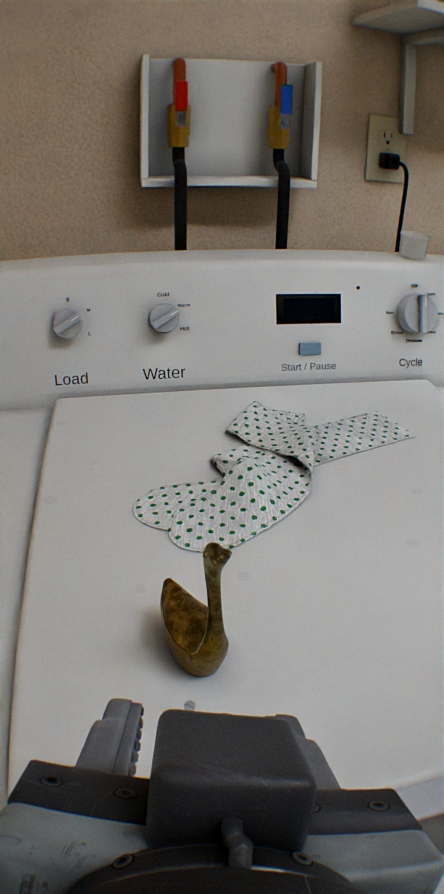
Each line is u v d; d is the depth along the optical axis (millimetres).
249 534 498
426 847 80
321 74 751
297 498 544
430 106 858
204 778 78
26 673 360
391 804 100
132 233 892
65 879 69
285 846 77
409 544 491
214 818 77
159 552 477
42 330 715
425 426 681
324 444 634
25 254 875
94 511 522
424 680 363
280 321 766
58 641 387
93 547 479
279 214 830
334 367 794
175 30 741
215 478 575
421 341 808
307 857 71
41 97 758
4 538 513
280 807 78
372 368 804
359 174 904
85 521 509
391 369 809
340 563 470
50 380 731
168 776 78
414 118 867
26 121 772
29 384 727
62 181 830
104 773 104
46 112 771
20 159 800
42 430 691
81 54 735
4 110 755
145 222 887
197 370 762
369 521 520
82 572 452
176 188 786
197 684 362
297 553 480
